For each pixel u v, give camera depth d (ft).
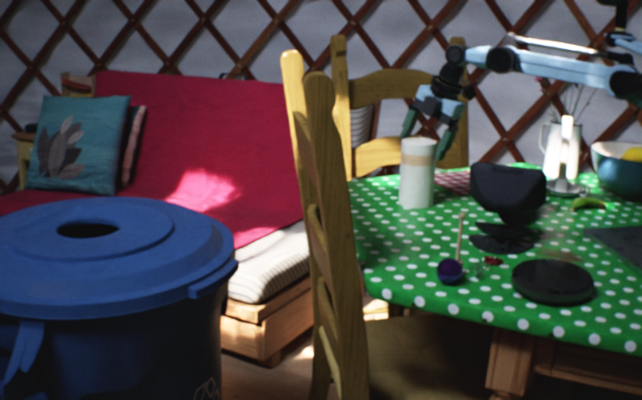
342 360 3.988
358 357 3.994
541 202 4.217
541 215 4.890
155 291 3.847
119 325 3.798
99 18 12.668
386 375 4.658
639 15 8.886
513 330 3.377
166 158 9.914
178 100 9.834
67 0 12.534
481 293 3.602
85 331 3.739
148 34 12.592
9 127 13.067
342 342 3.953
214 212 8.871
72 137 9.499
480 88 10.886
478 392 4.421
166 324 3.973
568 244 4.316
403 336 5.206
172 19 12.600
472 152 11.249
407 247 4.250
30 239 4.241
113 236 4.338
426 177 4.943
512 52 4.425
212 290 4.081
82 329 3.732
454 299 3.532
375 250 4.196
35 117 13.115
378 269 3.912
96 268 3.912
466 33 10.835
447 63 4.685
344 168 3.661
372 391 4.452
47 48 12.603
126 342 3.847
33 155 9.665
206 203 9.203
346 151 6.729
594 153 5.348
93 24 12.699
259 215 8.784
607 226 4.665
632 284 3.685
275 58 12.401
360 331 3.946
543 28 10.038
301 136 4.096
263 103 9.129
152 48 12.653
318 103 3.546
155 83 10.036
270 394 7.073
